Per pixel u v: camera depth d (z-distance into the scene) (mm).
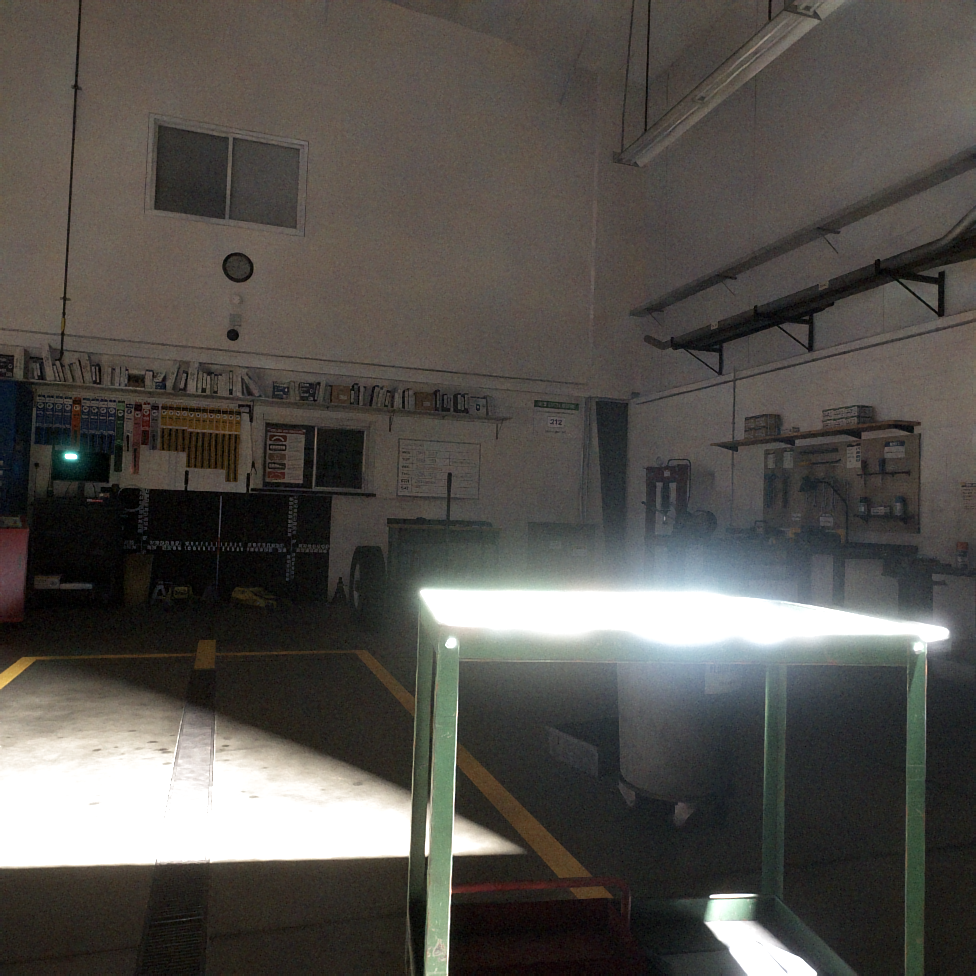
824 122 7369
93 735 3601
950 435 5781
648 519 8929
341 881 2267
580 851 2529
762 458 7773
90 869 2292
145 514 8596
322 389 8940
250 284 9000
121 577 8506
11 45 8321
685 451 9075
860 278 6120
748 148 8470
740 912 1727
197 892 2180
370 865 2376
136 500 8573
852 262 6967
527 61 10142
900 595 5999
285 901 2142
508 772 3281
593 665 5756
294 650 5930
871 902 2263
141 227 8660
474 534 9698
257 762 3296
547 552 7780
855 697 5001
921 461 6008
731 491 8185
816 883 2369
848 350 6732
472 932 1616
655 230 10264
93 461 8169
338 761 3346
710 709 2713
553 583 7522
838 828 2808
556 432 10139
